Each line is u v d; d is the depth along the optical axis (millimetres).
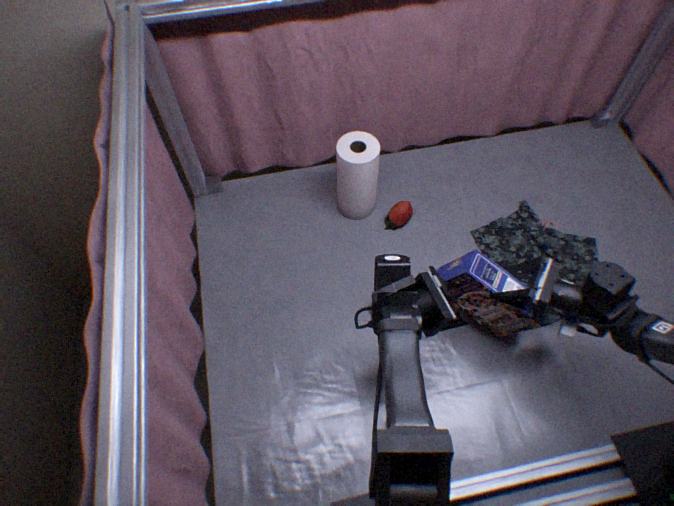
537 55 1318
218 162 1389
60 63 1207
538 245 1301
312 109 1296
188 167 1309
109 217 674
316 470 1026
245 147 1359
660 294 1232
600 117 1507
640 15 1270
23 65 1191
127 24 915
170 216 1129
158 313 910
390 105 1343
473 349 1161
